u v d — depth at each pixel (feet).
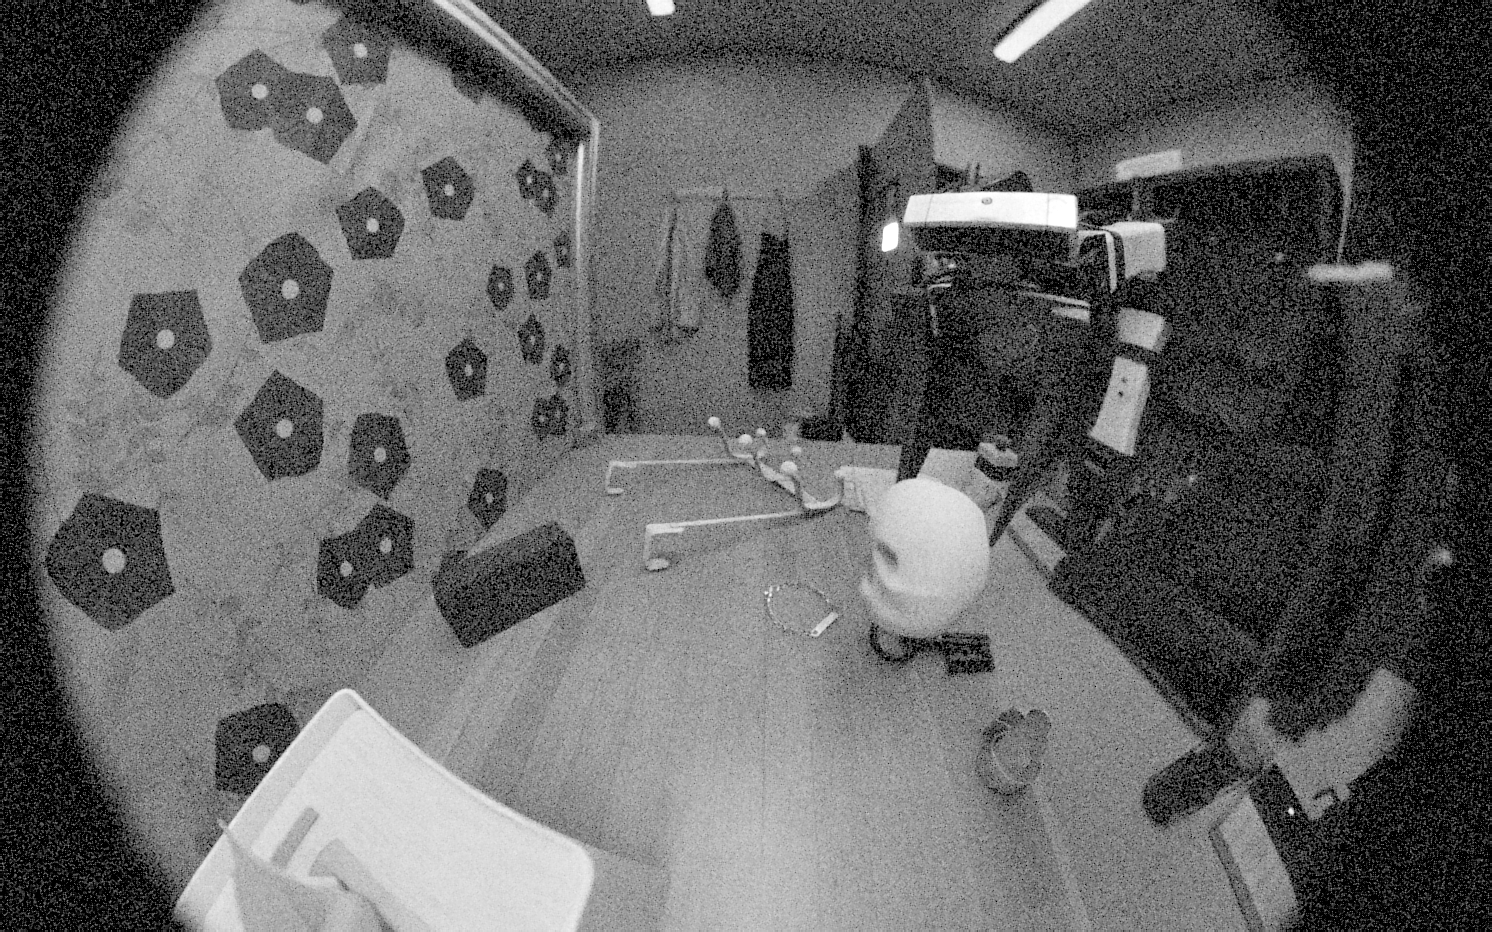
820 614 1.081
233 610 0.239
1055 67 1.840
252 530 0.324
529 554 0.942
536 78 0.807
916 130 2.624
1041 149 3.701
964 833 0.419
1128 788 0.337
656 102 4.108
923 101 2.249
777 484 1.871
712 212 5.218
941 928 0.246
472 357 1.192
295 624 0.412
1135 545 0.197
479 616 0.842
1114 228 0.529
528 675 0.796
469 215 0.939
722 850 0.456
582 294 1.951
